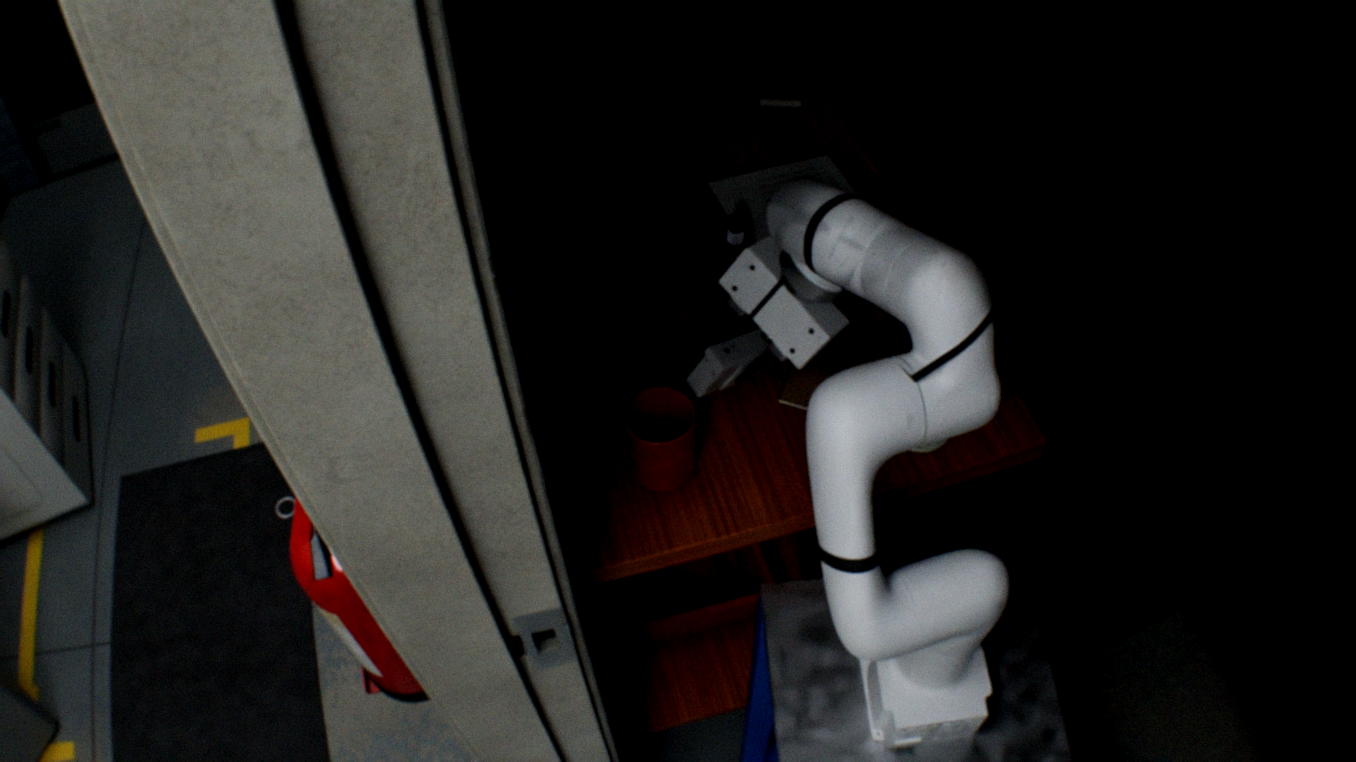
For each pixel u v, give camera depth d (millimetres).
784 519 1094
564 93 1586
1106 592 1959
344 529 651
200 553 2044
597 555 1066
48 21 2612
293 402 544
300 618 1946
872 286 835
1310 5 2459
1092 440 2234
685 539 1078
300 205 446
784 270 1006
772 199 973
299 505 940
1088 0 2706
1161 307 2537
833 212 856
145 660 1848
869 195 1465
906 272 776
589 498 1116
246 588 1989
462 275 529
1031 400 2322
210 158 408
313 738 1761
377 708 1820
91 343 2503
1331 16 3011
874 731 1004
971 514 1311
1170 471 2170
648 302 1313
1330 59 3094
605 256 1381
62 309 2604
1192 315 2516
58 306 2614
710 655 1705
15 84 2718
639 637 1731
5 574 1970
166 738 1728
